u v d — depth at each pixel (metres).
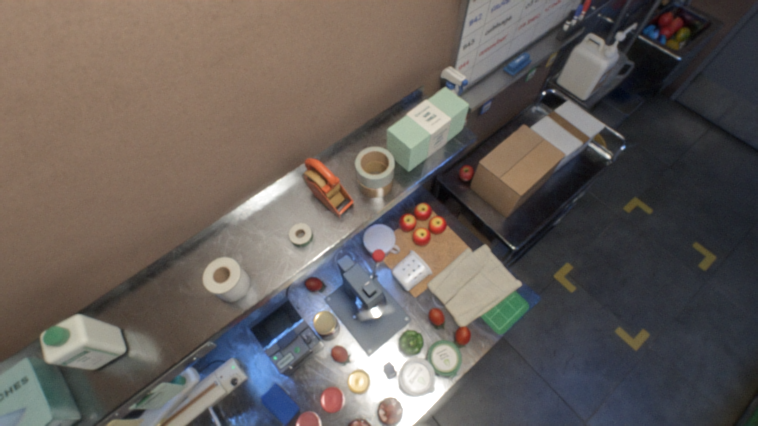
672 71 2.139
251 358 1.422
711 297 2.336
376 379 1.376
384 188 1.056
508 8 1.233
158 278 0.997
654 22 2.275
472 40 1.224
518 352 2.222
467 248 1.583
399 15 0.952
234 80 0.770
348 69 0.966
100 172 0.718
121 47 0.596
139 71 0.638
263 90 0.836
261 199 1.098
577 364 2.183
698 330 2.250
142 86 0.659
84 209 0.750
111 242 0.852
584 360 2.192
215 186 0.944
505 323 1.451
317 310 1.497
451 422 2.068
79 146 0.659
